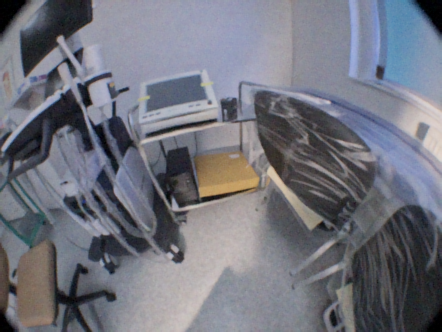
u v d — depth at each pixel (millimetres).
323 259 682
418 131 334
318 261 681
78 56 295
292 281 628
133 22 701
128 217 639
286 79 1371
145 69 1017
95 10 457
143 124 555
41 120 177
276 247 806
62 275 567
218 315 536
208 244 869
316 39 831
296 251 762
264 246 823
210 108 587
